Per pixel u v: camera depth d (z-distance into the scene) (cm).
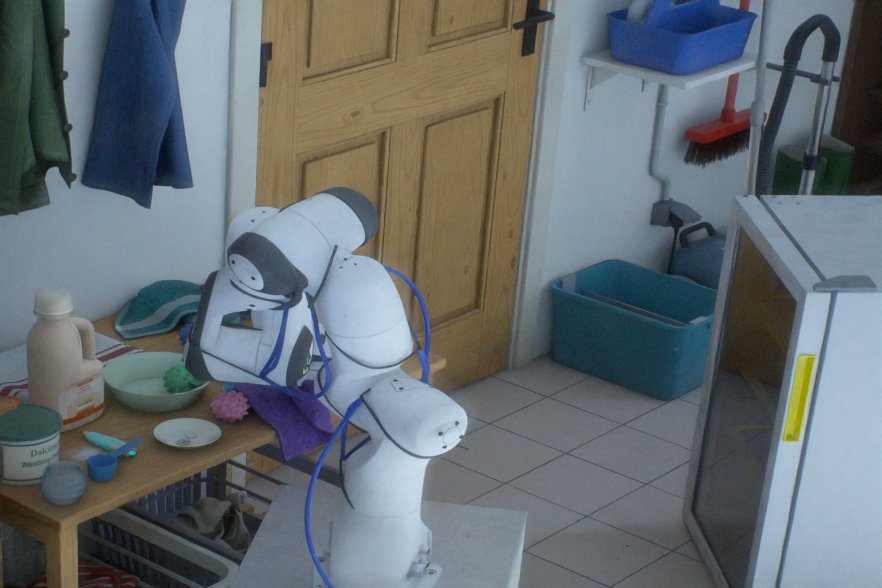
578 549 417.8
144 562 372.1
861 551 380.3
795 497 373.4
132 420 343.7
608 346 486.0
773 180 547.1
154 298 380.9
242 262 281.9
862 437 367.3
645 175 506.3
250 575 313.1
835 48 506.8
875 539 379.3
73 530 317.1
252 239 282.1
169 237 387.2
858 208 389.9
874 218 385.4
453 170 446.9
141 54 348.4
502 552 323.3
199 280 398.3
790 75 496.0
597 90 475.8
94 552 406.6
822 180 541.5
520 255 478.2
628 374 485.6
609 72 467.1
